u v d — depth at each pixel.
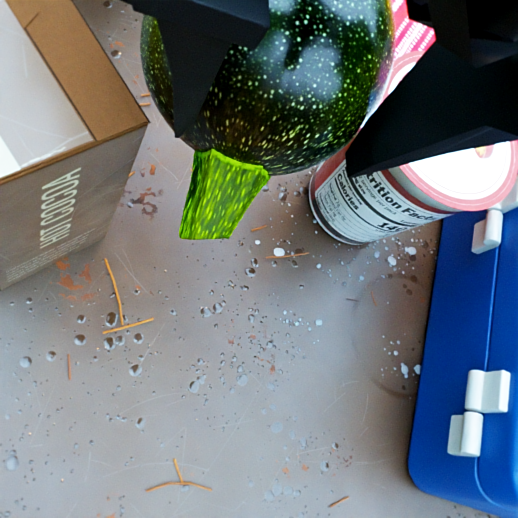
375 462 0.329
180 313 0.308
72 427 0.270
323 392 0.328
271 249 0.342
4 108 0.170
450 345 0.337
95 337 0.286
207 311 0.314
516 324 0.294
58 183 0.190
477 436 0.281
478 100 0.150
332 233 0.356
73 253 0.292
